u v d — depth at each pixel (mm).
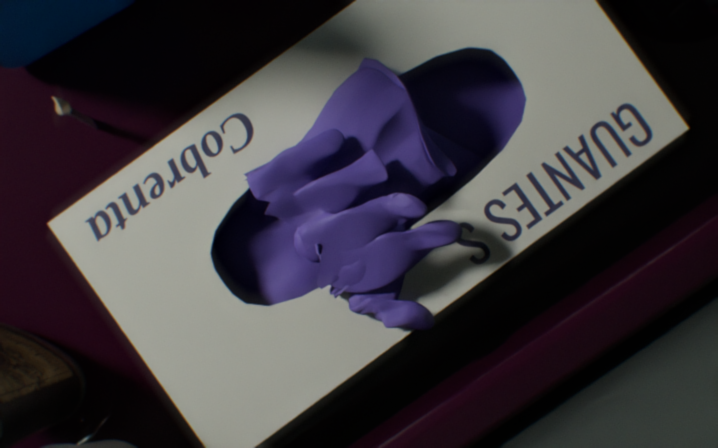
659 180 451
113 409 447
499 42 383
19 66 443
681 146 452
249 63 453
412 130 375
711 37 454
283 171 365
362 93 374
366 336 378
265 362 378
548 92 382
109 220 380
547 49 383
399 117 374
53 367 405
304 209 368
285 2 454
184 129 381
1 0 373
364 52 382
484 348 407
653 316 350
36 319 448
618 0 454
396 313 367
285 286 390
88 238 380
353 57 382
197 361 378
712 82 453
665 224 411
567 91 382
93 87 452
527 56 382
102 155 451
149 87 452
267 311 379
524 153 381
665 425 265
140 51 453
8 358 379
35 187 451
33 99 452
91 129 452
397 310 368
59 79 453
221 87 453
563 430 322
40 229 450
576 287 404
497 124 403
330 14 454
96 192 380
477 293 449
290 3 454
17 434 356
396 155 374
